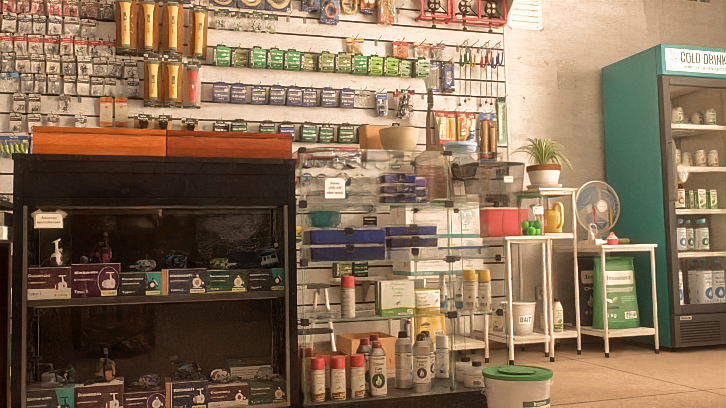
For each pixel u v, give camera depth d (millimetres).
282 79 4246
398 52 4451
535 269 4693
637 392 3112
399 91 4367
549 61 4842
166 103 3946
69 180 2278
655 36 5129
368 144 2870
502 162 4282
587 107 4908
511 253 4623
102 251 2360
